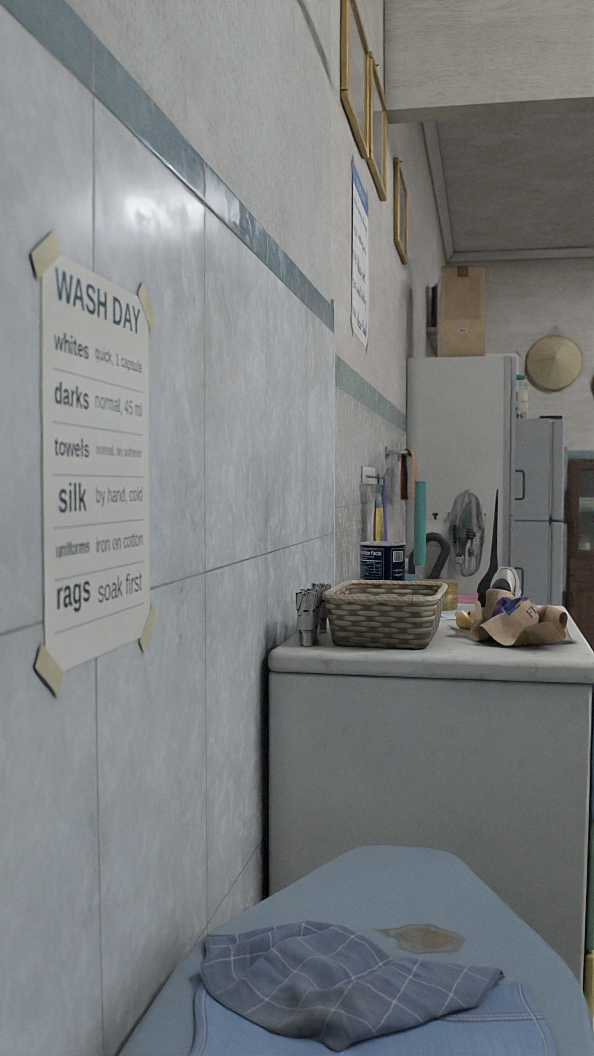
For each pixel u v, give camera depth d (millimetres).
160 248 884
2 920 600
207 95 1051
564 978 858
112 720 782
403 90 2855
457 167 5300
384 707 1268
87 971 732
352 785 1282
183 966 884
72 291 693
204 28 1035
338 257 2013
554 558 4242
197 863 1019
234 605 1162
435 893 1047
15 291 612
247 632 1227
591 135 4775
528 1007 804
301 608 1319
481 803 1247
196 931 1016
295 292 1510
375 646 1312
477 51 2805
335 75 1955
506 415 3663
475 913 996
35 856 646
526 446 4245
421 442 3735
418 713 1259
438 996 797
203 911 1042
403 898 1035
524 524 4262
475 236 6787
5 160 595
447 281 3711
